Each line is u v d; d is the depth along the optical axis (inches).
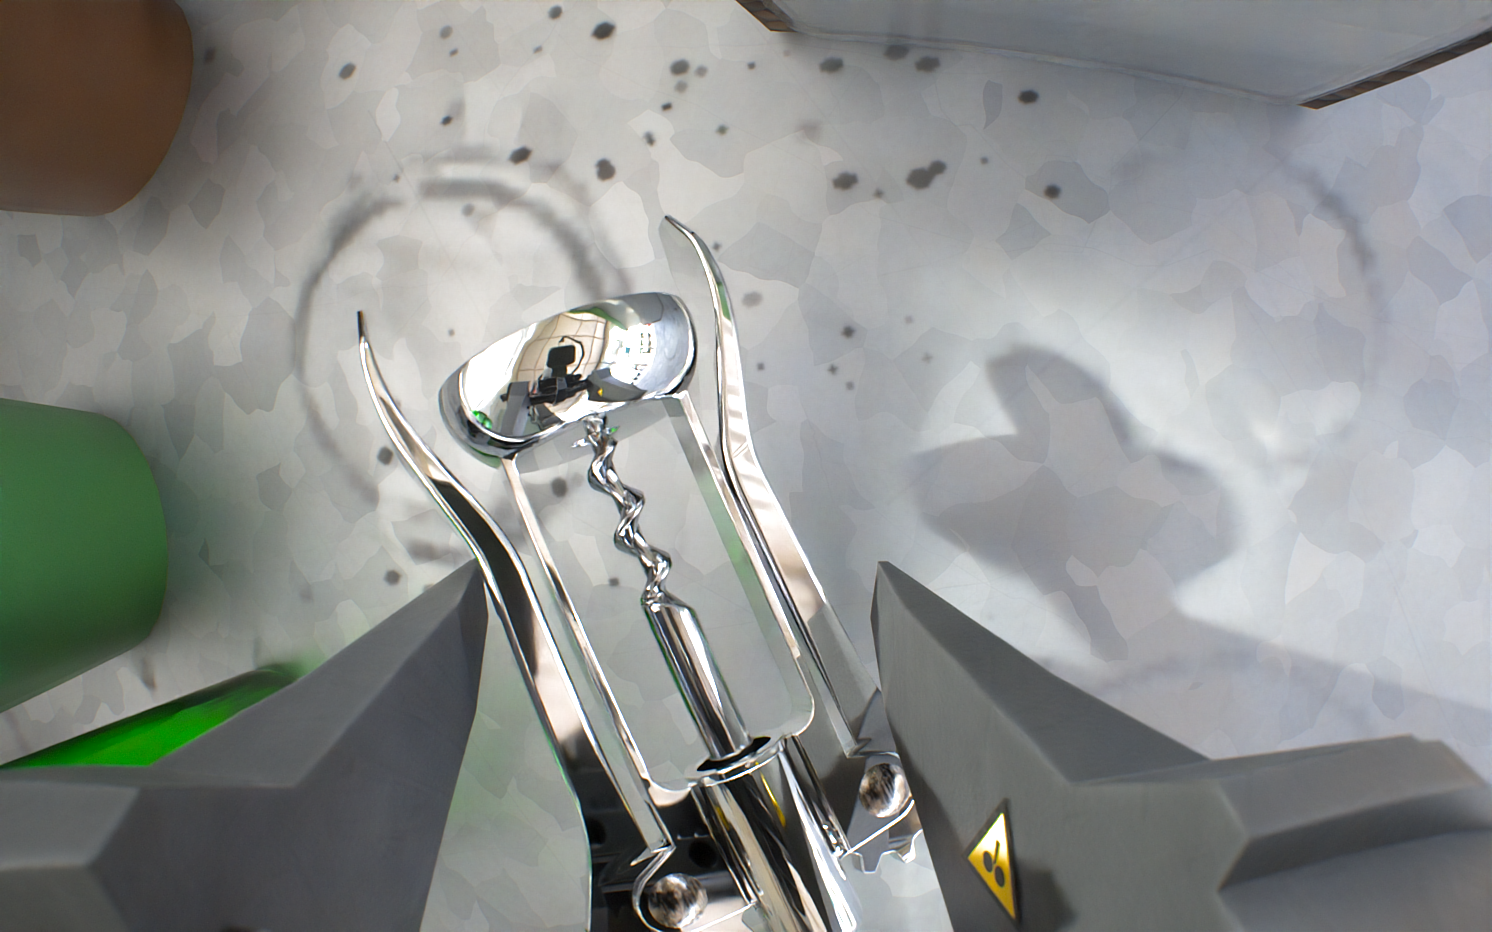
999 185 6.20
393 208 7.12
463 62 6.94
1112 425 6.14
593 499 6.88
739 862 4.30
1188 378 6.01
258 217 7.43
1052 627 6.28
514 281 6.93
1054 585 6.27
